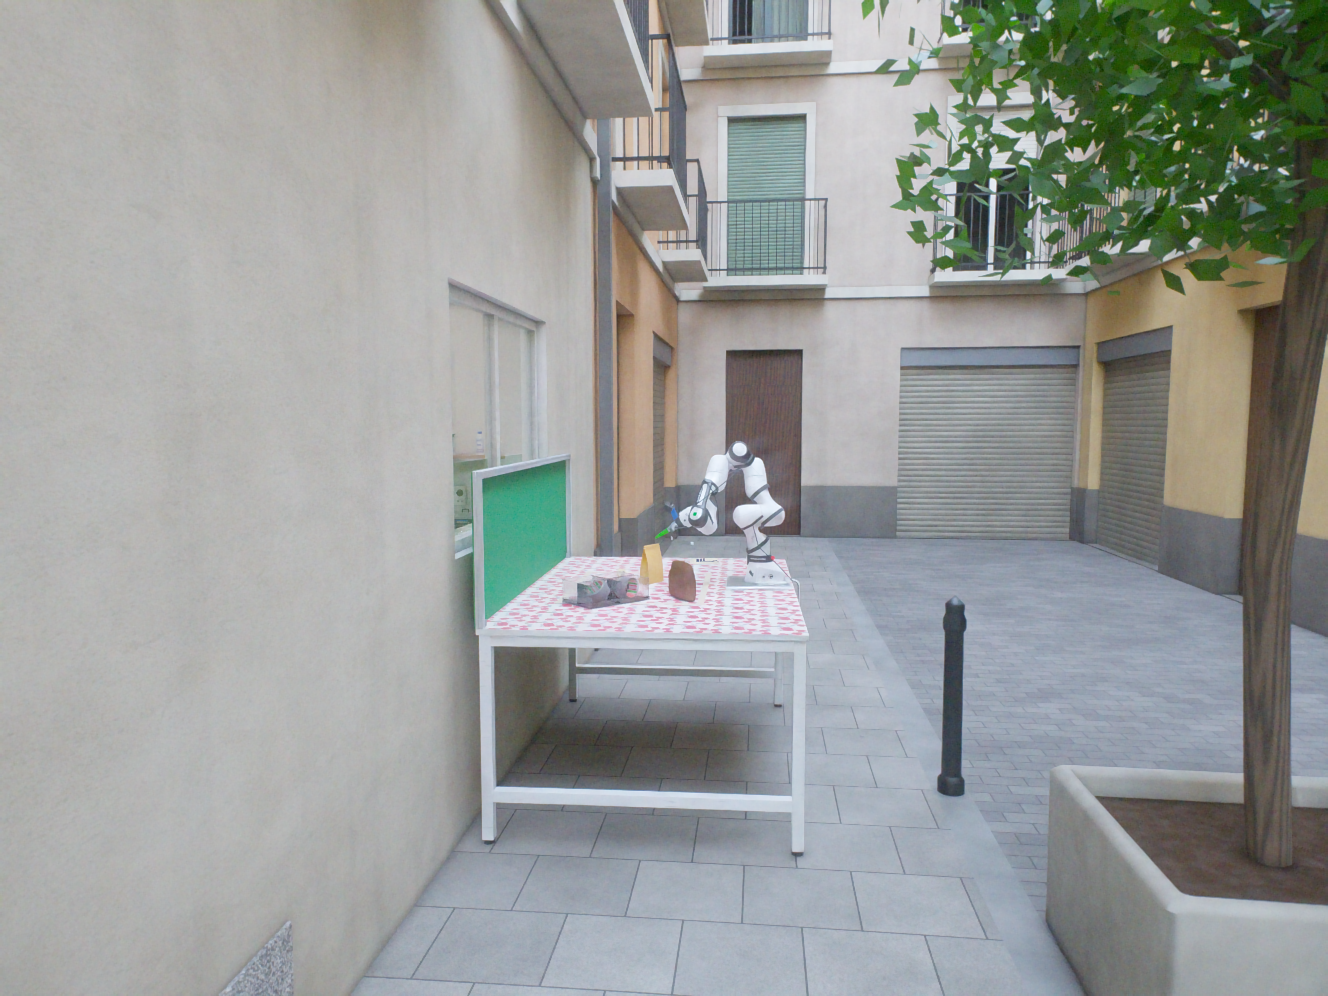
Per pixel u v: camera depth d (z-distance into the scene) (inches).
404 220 120.76
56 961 62.75
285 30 91.02
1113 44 90.41
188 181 75.75
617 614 150.66
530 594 168.06
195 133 76.71
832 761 178.25
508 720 172.73
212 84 79.08
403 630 121.31
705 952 114.93
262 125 86.79
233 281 82.03
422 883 129.47
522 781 168.63
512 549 162.80
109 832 67.36
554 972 110.94
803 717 137.75
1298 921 85.04
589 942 117.14
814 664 248.39
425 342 128.41
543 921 122.01
